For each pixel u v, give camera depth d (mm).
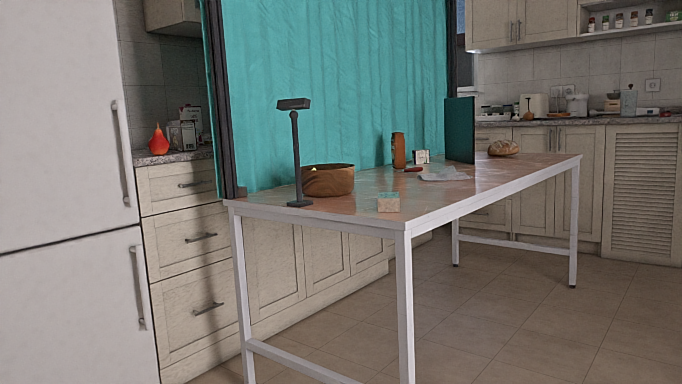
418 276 2897
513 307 2382
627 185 2912
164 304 1766
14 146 1297
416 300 2533
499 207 3444
